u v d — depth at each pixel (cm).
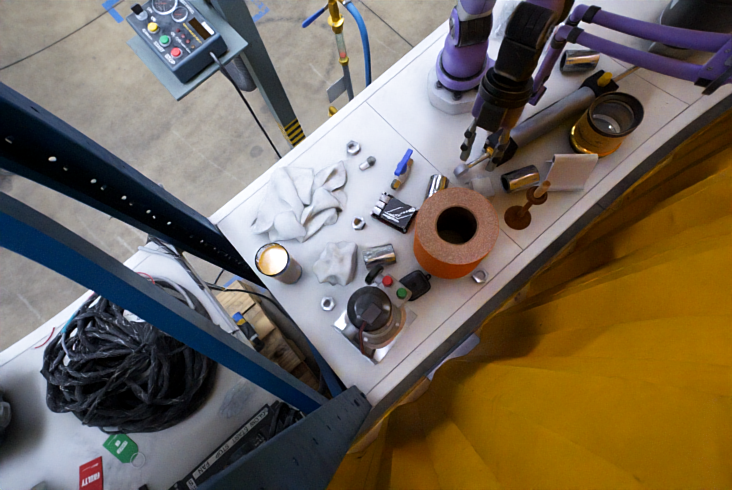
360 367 87.8
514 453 42.6
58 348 78.8
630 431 27.3
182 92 109.3
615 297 61.2
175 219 92.3
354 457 148.9
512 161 96.4
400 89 104.5
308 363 180.6
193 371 80.0
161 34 106.9
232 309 175.7
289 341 175.1
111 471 80.5
